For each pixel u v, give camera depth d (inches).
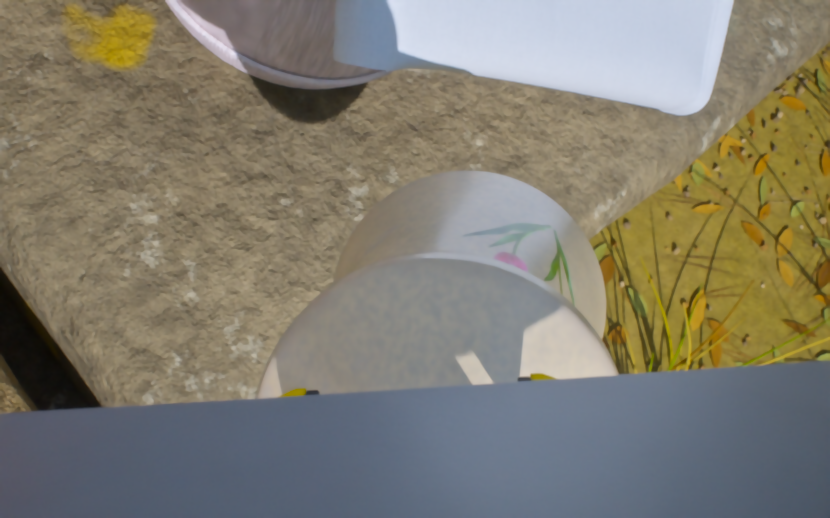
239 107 17.25
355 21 12.49
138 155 16.45
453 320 7.15
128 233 16.02
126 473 3.86
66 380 17.97
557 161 18.86
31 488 3.78
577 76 15.80
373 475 3.70
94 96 16.53
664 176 20.06
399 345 7.11
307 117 17.58
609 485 3.49
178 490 3.69
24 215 15.62
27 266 15.73
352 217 17.26
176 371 15.60
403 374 7.01
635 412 4.06
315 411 4.31
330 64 16.29
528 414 4.12
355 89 18.04
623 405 4.13
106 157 16.29
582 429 3.94
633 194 19.53
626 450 3.74
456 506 3.43
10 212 15.57
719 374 4.37
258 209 16.79
